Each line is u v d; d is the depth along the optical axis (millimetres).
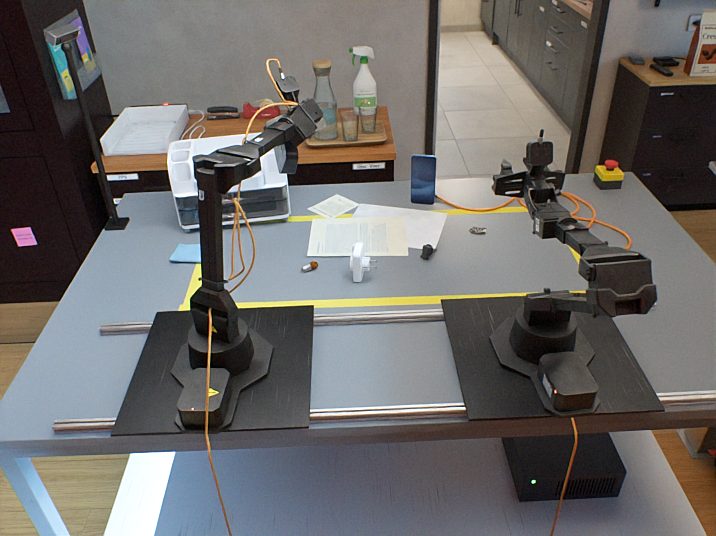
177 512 1802
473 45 6684
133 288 1609
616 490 1774
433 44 3361
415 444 1979
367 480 1873
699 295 1503
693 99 3154
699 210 3602
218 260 1188
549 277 1587
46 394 1300
